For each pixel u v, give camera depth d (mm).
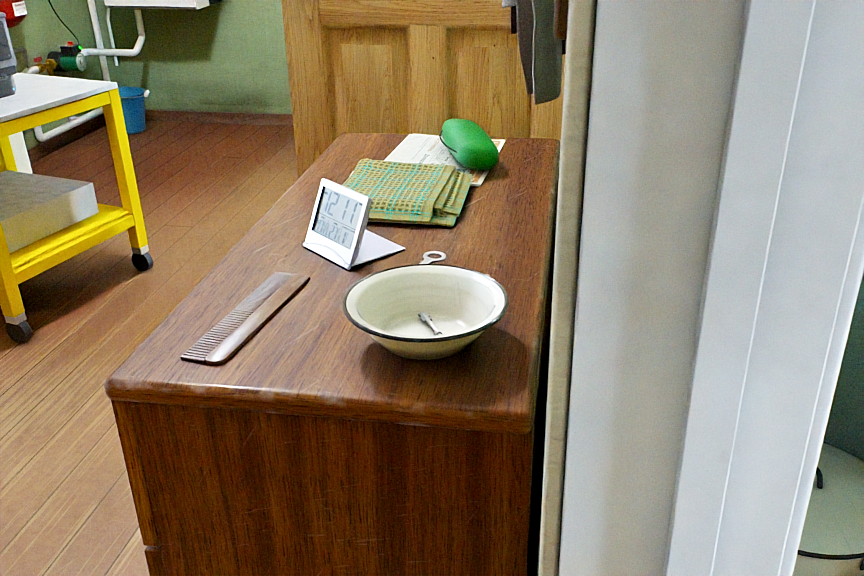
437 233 942
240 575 769
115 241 2992
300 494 712
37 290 2642
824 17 389
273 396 654
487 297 728
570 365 504
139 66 4393
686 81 412
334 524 721
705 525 516
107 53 4131
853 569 1225
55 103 2301
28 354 2284
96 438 1933
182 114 4461
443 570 723
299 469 700
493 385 658
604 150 434
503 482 669
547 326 1065
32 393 2109
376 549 726
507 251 893
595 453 520
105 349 2300
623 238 454
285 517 727
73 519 1690
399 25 2171
